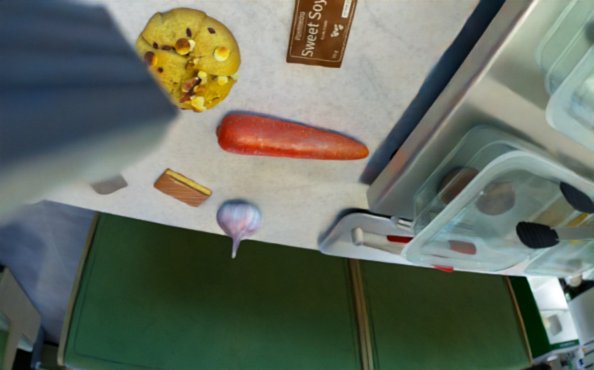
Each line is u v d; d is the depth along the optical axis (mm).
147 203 450
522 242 280
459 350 1749
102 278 1329
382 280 1875
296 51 296
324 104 348
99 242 1418
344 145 359
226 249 1652
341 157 364
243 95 334
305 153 348
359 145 369
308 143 345
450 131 299
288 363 1407
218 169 409
